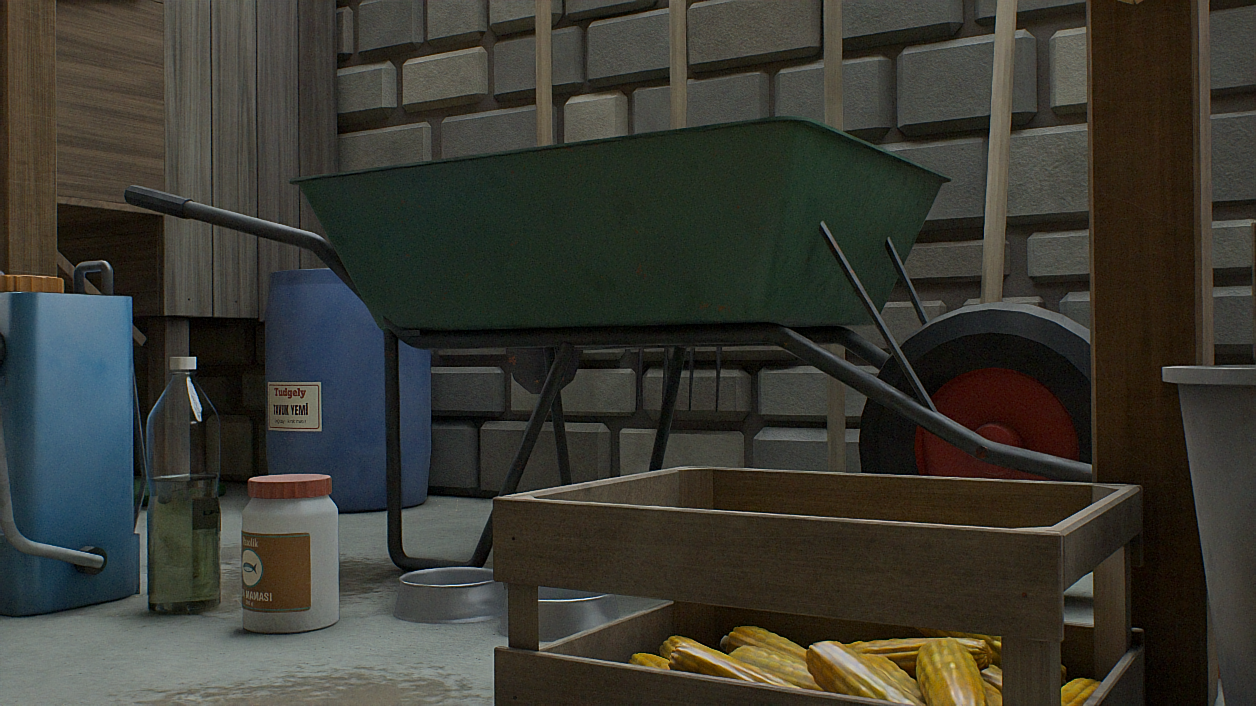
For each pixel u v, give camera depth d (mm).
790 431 2338
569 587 936
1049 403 1540
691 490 1215
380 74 2870
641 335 1674
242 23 2686
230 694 1135
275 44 2767
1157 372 1033
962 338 1567
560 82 2611
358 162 2921
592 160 1558
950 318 1582
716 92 2418
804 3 2313
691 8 2440
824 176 1529
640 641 1154
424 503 2649
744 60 2386
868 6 2243
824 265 1627
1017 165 2111
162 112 2499
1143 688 1012
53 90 1972
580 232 1607
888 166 1693
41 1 1956
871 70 2245
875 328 2250
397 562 1791
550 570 945
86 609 1536
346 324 2470
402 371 2531
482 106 2742
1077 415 1504
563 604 1345
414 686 1157
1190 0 1020
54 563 1515
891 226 1783
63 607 1525
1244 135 1934
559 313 1671
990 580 769
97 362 1569
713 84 2421
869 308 1557
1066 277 2077
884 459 1622
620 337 1687
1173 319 1027
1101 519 862
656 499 1173
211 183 2615
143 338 2523
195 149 2574
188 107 2560
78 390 1546
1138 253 1041
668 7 2492
